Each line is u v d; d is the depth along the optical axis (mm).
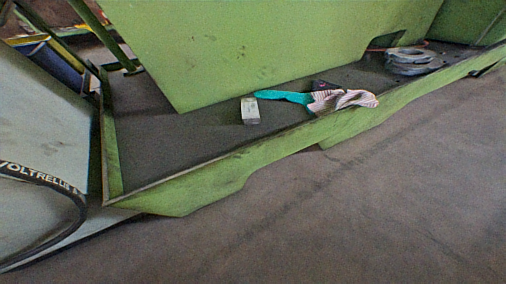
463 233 436
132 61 824
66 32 1874
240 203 532
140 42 319
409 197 512
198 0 308
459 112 783
